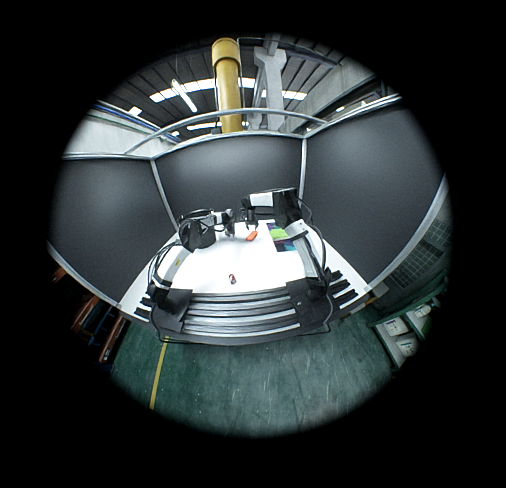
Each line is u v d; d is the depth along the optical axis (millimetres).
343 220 474
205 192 843
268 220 1069
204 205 916
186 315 302
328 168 495
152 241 645
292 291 347
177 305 294
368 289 262
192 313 286
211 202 908
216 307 316
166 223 845
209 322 264
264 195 360
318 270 227
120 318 437
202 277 485
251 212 538
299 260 541
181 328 227
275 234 776
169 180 712
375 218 267
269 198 337
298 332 239
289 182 855
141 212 534
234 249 683
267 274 485
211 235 706
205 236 657
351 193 380
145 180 537
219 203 924
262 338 241
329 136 375
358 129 192
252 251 652
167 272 275
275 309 299
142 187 519
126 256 385
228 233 691
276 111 316
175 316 254
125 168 330
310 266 264
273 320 266
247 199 465
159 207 741
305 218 930
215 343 225
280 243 697
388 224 206
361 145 222
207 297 357
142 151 1173
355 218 385
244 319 304
